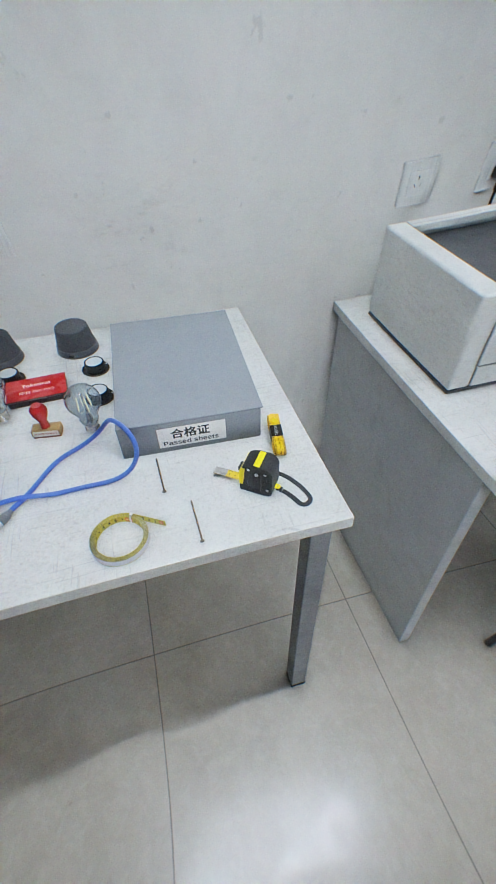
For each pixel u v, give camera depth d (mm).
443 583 1467
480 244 992
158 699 1254
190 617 1406
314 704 1236
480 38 972
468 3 938
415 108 1000
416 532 1097
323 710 1226
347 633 1361
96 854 1072
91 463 796
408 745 1175
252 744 1179
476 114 1048
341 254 1166
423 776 1138
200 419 775
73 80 832
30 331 1089
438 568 1048
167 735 1197
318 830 1077
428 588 1116
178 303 1136
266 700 1244
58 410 899
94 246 999
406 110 997
